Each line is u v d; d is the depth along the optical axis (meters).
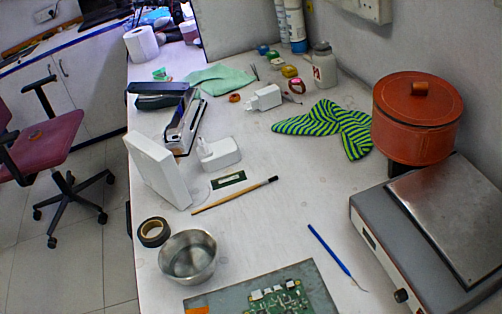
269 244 0.547
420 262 0.401
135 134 0.646
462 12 0.441
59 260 1.618
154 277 0.538
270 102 0.835
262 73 1.002
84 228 1.768
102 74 2.117
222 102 0.917
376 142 0.553
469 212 0.426
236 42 1.121
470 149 0.540
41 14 2.178
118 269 1.519
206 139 0.802
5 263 1.657
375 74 0.782
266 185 0.650
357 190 0.594
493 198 0.431
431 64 0.571
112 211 1.830
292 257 0.520
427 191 0.474
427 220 0.437
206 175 0.705
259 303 0.466
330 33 0.929
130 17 1.980
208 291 0.501
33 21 2.211
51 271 1.568
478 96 0.479
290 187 0.634
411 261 0.405
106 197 1.932
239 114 0.855
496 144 0.469
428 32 0.544
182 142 0.741
